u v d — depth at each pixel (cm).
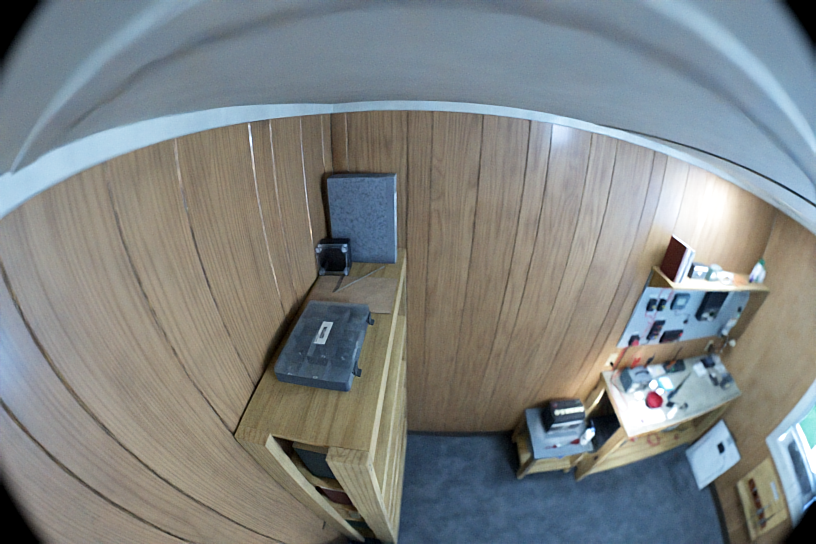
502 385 187.8
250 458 57.5
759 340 112.8
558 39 11.2
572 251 133.8
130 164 26.4
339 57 19.9
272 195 73.3
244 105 50.4
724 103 8.7
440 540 145.5
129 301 28.8
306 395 64.8
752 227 107.1
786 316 83.5
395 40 15.5
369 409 62.7
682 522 99.3
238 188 57.1
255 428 54.6
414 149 115.8
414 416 213.0
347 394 66.1
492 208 126.6
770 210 95.8
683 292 138.0
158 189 33.4
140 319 30.9
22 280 9.6
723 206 106.4
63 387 14.2
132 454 23.3
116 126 20.3
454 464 203.5
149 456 26.6
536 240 132.6
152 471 26.1
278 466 57.7
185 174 39.4
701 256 125.8
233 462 50.1
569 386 188.1
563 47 12.4
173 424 34.6
